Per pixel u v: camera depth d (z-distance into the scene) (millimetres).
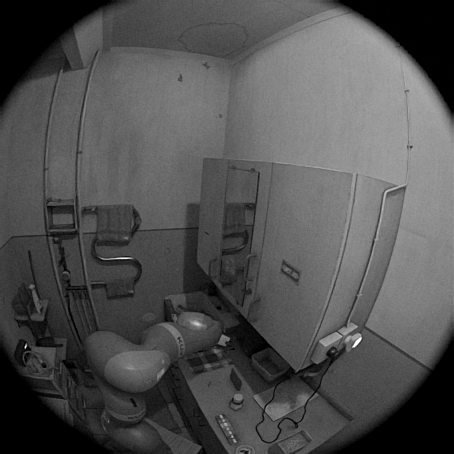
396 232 633
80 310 1653
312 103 949
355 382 726
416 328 523
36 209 1298
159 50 1323
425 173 513
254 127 1419
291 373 806
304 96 987
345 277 528
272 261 717
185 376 1030
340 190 472
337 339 571
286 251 655
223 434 678
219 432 688
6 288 1003
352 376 752
